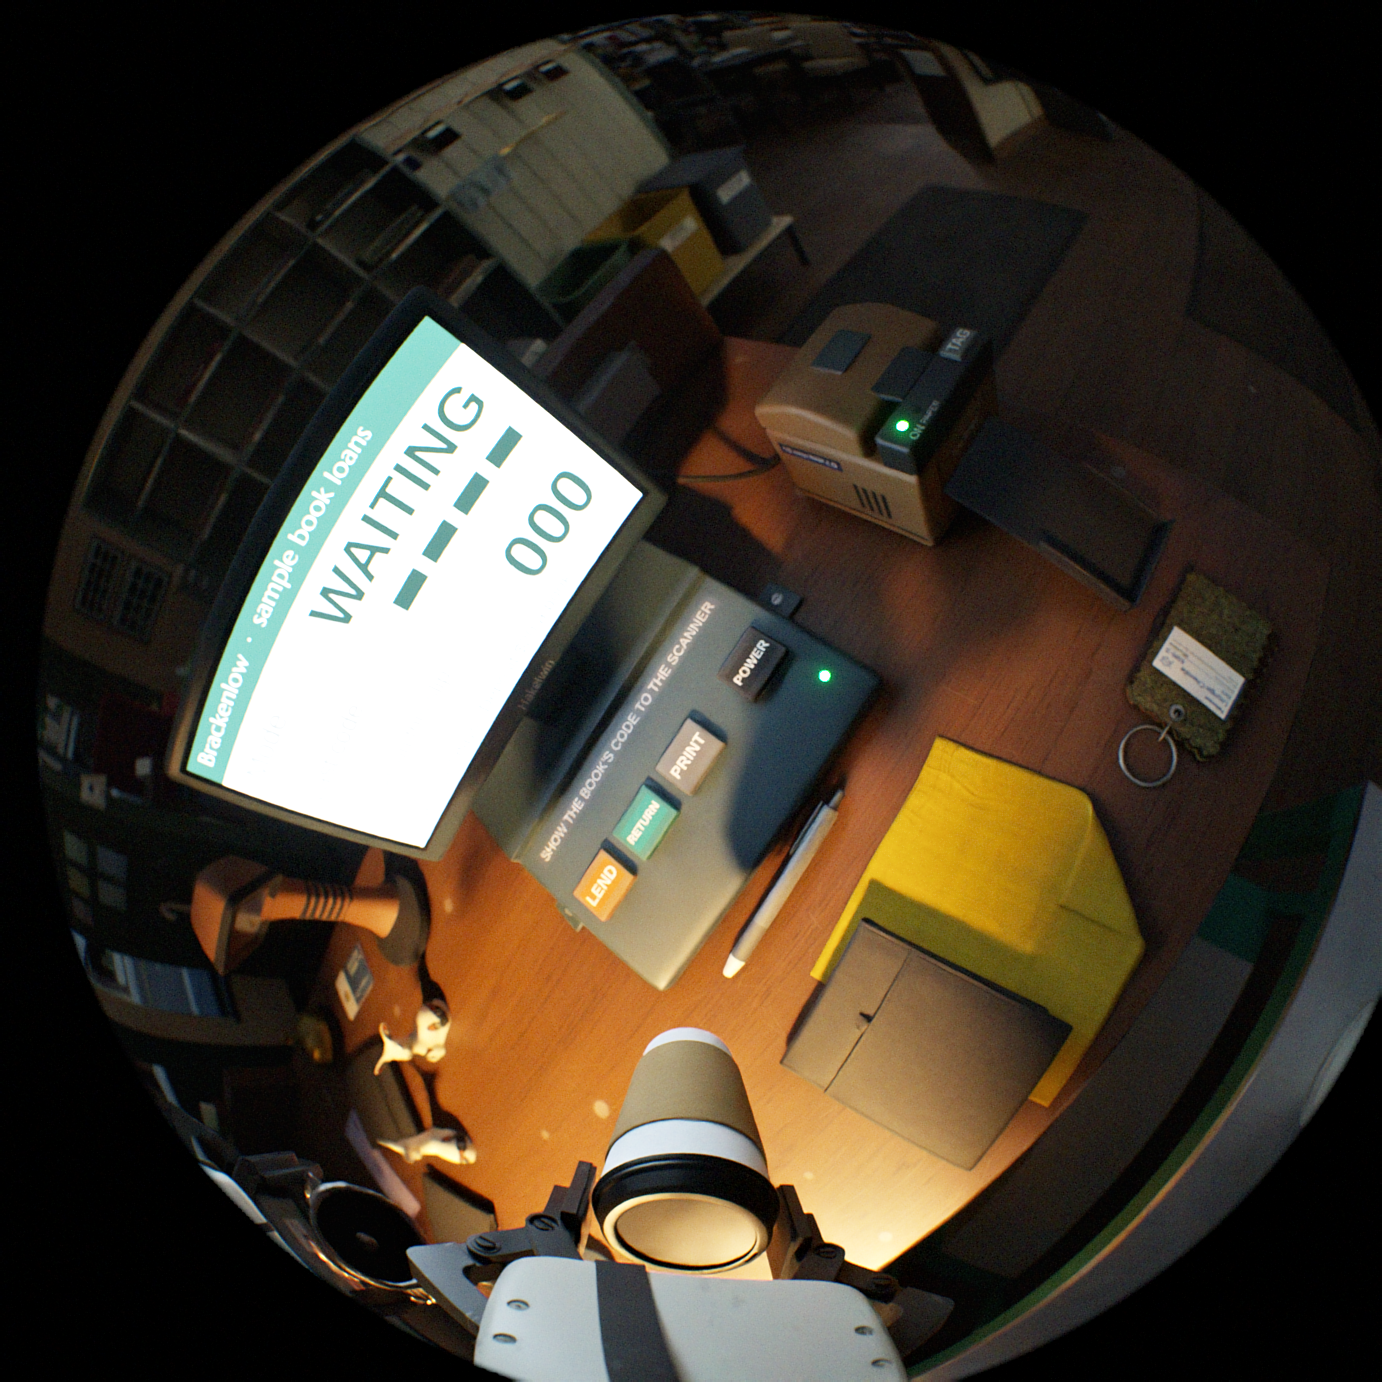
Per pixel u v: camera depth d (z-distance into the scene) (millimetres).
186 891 1451
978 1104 242
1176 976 682
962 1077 250
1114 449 312
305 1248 268
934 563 351
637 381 430
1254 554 255
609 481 311
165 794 1868
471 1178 376
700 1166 143
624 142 1322
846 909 318
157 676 2845
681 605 372
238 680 219
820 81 2757
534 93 939
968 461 304
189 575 2558
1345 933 219
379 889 462
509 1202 354
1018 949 271
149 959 1301
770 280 1887
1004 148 1569
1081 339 1270
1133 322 1202
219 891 288
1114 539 285
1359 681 756
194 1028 1304
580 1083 359
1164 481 292
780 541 406
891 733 336
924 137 1870
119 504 748
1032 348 1333
